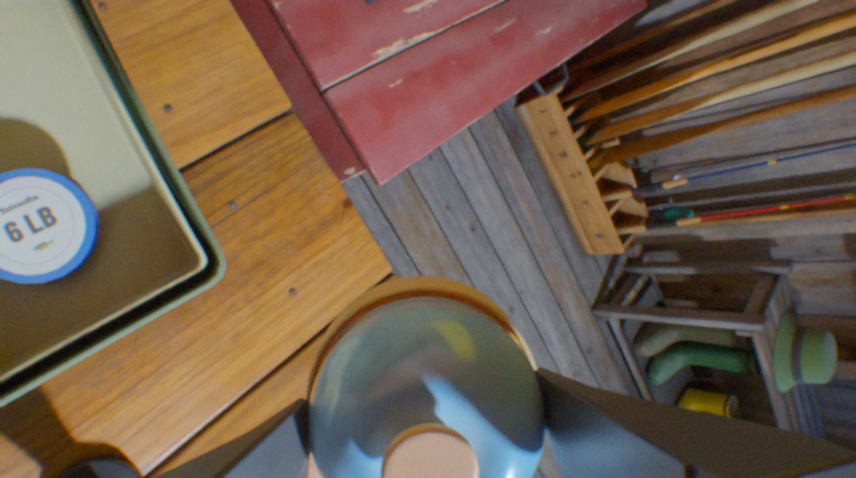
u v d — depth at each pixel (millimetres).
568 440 103
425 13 765
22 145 203
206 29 311
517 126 1497
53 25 211
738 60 1032
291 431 107
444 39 785
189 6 305
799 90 1112
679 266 1593
